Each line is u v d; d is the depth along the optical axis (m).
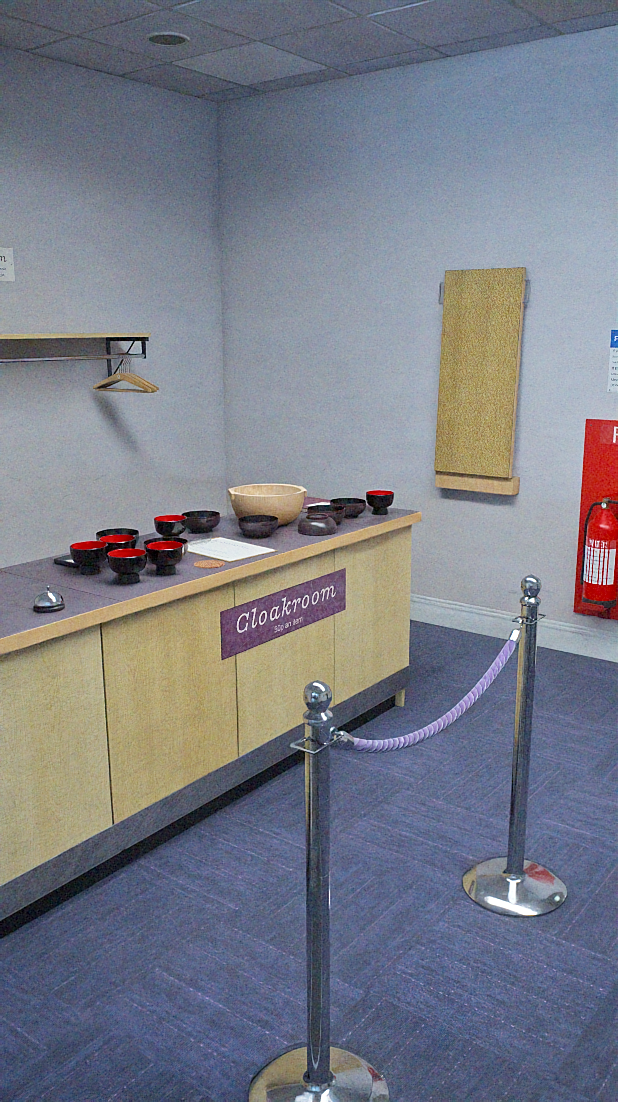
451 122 4.722
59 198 4.807
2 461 4.760
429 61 4.729
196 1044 2.202
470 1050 2.179
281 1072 2.075
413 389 5.159
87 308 5.051
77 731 2.644
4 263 4.599
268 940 2.583
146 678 2.836
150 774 2.909
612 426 4.511
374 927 2.637
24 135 4.590
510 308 4.660
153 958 2.509
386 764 3.631
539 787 3.440
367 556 3.739
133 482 5.497
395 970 2.458
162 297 5.473
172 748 2.974
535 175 4.516
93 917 2.686
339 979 2.425
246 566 3.073
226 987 2.396
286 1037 2.224
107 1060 2.153
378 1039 2.216
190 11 3.958
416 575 5.384
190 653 2.979
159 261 5.415
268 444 5.866
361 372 5.344
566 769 3.579
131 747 2.826
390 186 5.002
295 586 3.375
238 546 3.303
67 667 2.583
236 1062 2.147
